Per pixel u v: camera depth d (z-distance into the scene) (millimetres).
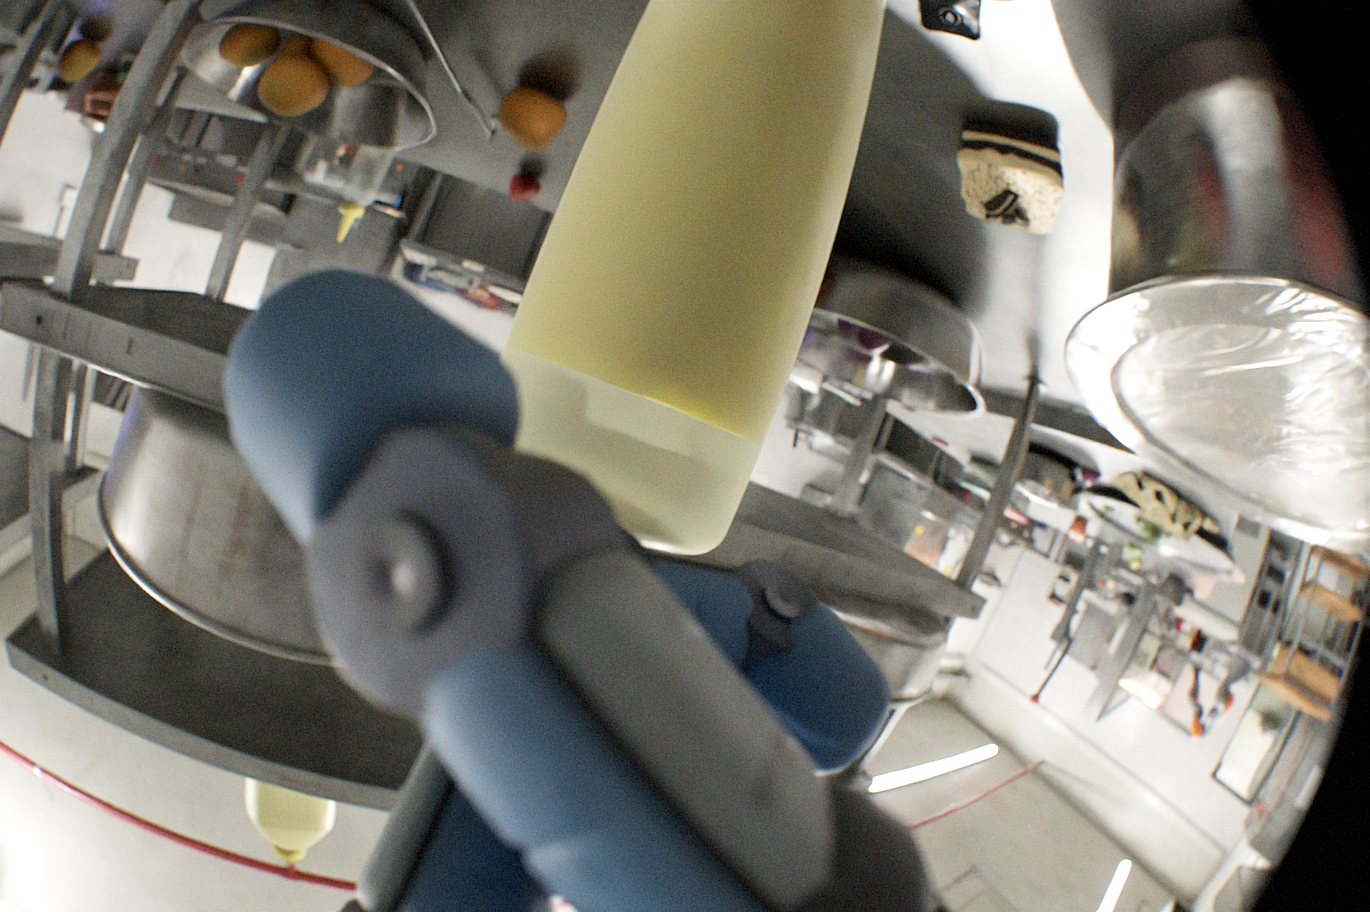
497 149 673
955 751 4355
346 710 501
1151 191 92
